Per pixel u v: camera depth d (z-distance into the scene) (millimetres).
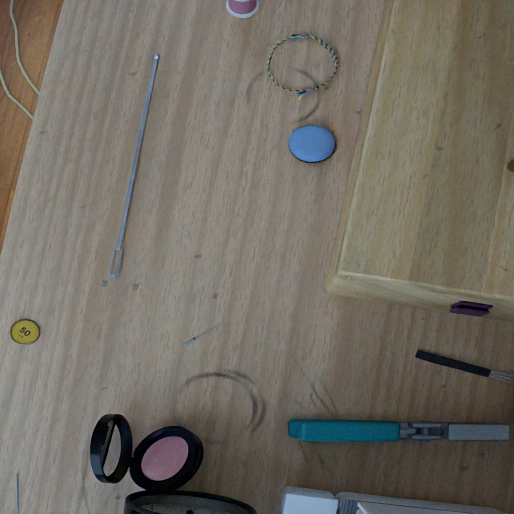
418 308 866
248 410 849
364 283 757
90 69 906
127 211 880
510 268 723
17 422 846
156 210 882
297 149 881
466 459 841
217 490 836
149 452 826
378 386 853
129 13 917
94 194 884
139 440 844
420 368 856
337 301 867
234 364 856
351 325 863
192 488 836
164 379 854
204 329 862
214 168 889
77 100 901
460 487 837
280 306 866
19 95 1685
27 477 838
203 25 915
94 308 865
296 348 859
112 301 866
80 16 916
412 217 730
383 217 730
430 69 751
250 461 841
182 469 795
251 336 861
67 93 902
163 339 860
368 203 732
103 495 835
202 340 860
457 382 854
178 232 878
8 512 832
